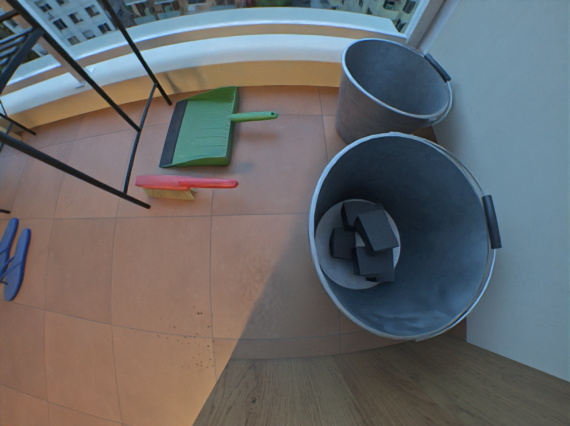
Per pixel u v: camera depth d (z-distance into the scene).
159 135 0.541
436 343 0.383
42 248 0.432
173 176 0.447
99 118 0.554
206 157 0.477
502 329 0.269
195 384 0.384
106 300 0.417
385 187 0.437
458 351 0.321
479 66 0.298
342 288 0.429
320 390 0.282
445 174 0.314
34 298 0.390
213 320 0.429
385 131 0.412
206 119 0.555
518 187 0.261
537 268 0.222
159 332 0.411
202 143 0.534
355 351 0.423
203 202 0.497
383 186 0.437
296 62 0.516
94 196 0.485
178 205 0.492
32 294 0.393
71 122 0.549
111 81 0.478
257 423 0.204
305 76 0.570
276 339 0.426
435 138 0.481
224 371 0.345
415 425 0.170
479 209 0.276
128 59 0.504
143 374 0.377
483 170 0.338
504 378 0.199
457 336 0.382
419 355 0.348
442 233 0.357
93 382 0.353
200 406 0.369
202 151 0.528
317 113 0.579
